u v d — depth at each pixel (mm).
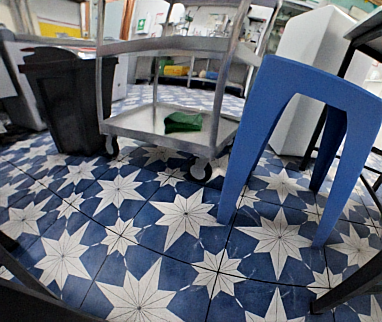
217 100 375
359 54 642
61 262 133
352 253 530
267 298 336
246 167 363
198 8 1426
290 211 606
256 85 273
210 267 348
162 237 352
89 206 283
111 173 414
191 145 447
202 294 291
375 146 1991
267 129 318
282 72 259
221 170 666
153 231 352
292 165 909
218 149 490
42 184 184
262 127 316
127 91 1362
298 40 683
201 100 1562
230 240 429
